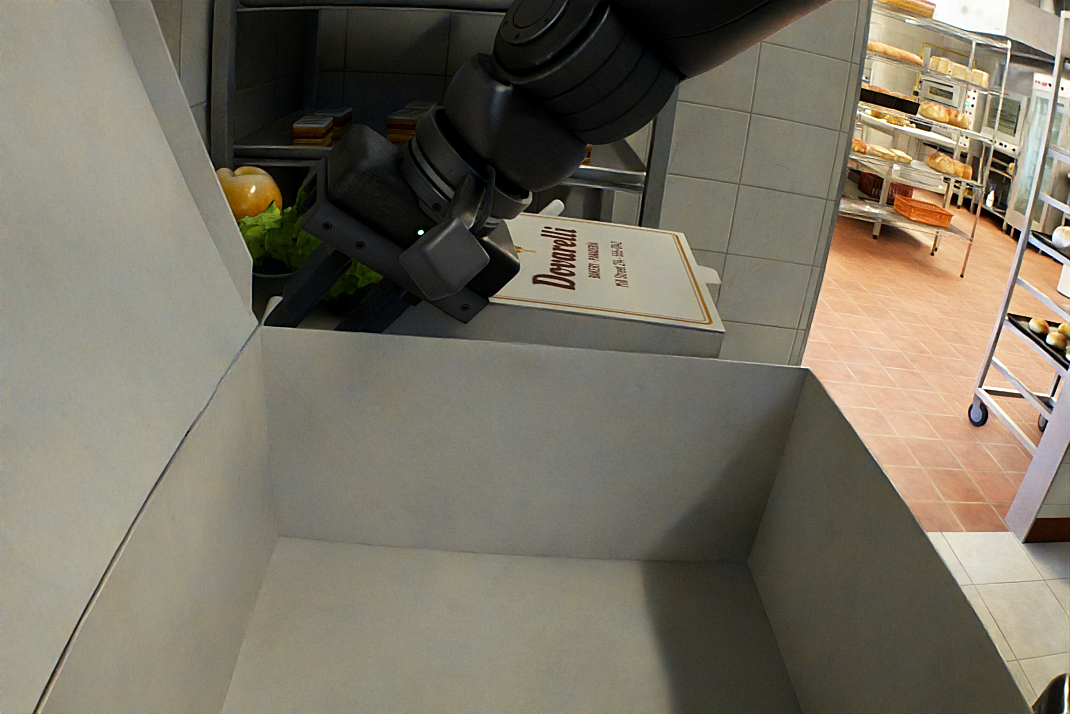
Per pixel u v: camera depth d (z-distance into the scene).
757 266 1.518
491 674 0.330
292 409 0.360
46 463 0.175
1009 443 2.466
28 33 0.199
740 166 1.419
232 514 0.310
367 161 0.333
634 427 0.370
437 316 0.446
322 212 0.343
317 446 0.371
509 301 0.442
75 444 0.190
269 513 0.376
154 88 0.280
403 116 1.097
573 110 0.325
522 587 0.385
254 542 0.347
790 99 1.349
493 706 0.313
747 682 0.333
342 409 0.361
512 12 0.318
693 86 1.347
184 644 0.247
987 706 0.184
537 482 0.384
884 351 3.133
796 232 1.480
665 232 0.616
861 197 5.399
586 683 0.329
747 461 0.382
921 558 0.240
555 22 0.296
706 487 0.389
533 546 0.404
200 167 0.299
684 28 0.289
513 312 0.441
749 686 0.331
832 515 0.316
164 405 0.244
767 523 0.392
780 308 1.561
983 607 1.644
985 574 1.766
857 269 4.275
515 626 0.359
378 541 0.400
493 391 0.359
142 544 0.211
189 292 0.283
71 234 0.212
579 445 0.374
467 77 0.325
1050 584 1.719
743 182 1.434
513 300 0.444
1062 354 2.140
